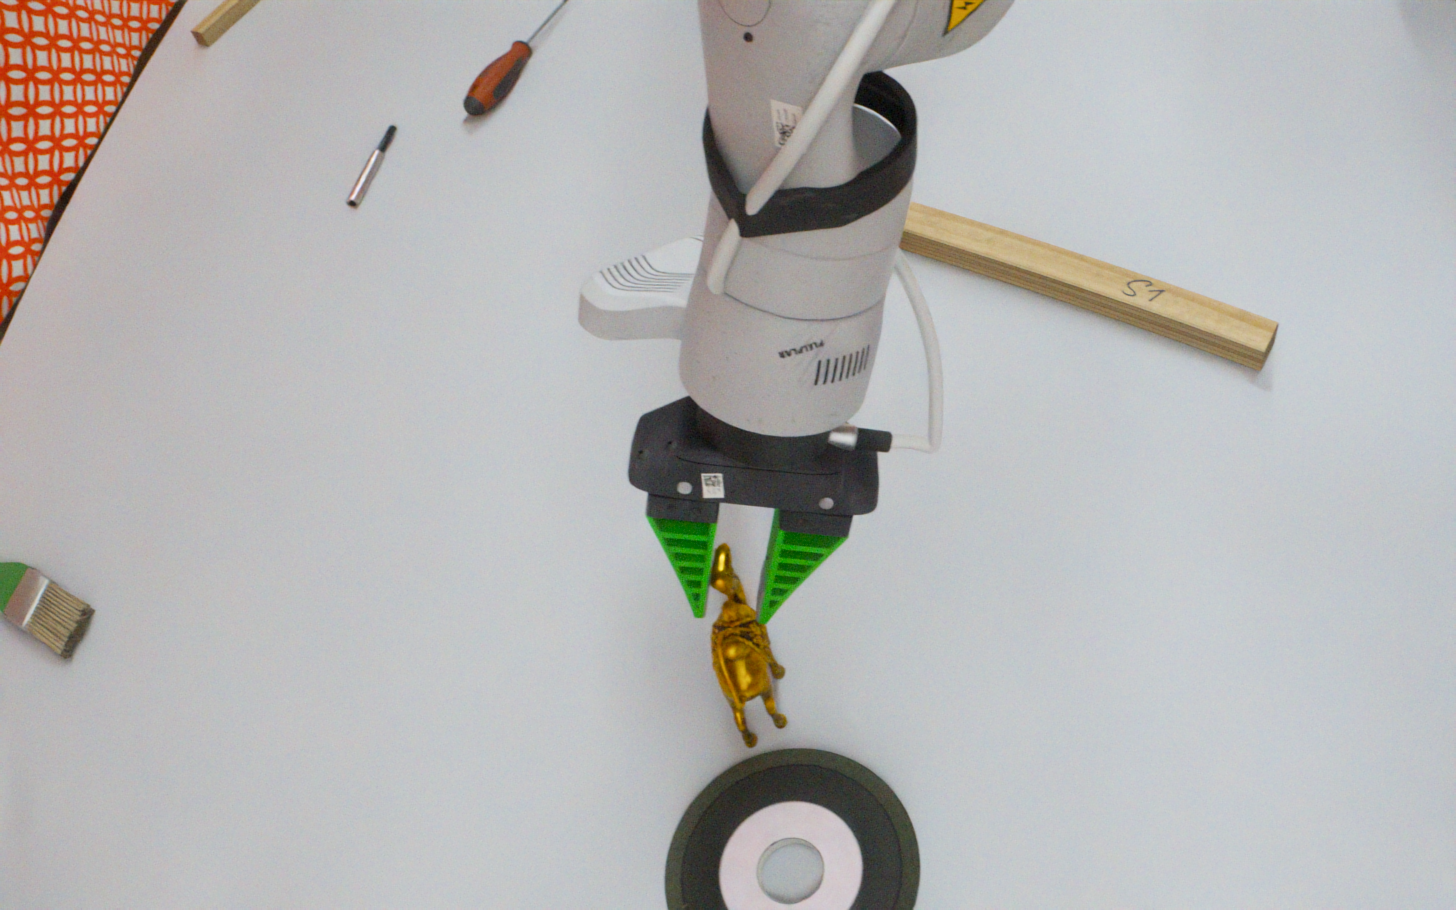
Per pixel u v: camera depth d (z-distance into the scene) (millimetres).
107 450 711
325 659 646
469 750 625
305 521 681
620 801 614
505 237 759
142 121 855
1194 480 676
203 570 671
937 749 621
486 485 685
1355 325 716
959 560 660
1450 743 618
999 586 654
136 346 746
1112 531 665
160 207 803
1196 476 677
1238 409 693
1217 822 605
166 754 627
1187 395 697
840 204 378
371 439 701
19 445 721
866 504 516
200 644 652
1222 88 795
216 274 766
